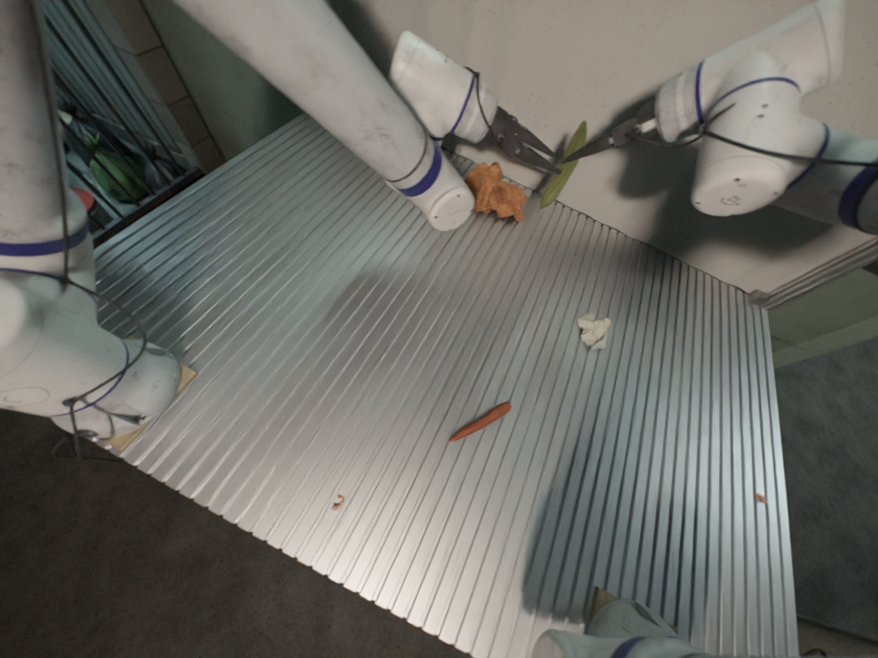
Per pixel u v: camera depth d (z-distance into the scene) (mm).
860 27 569
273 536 543
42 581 1064
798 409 2049
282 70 293
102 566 1112
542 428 725
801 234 879
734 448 793
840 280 1012
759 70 374
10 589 1039
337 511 578
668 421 795
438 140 590
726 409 845
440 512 608
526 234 1016
